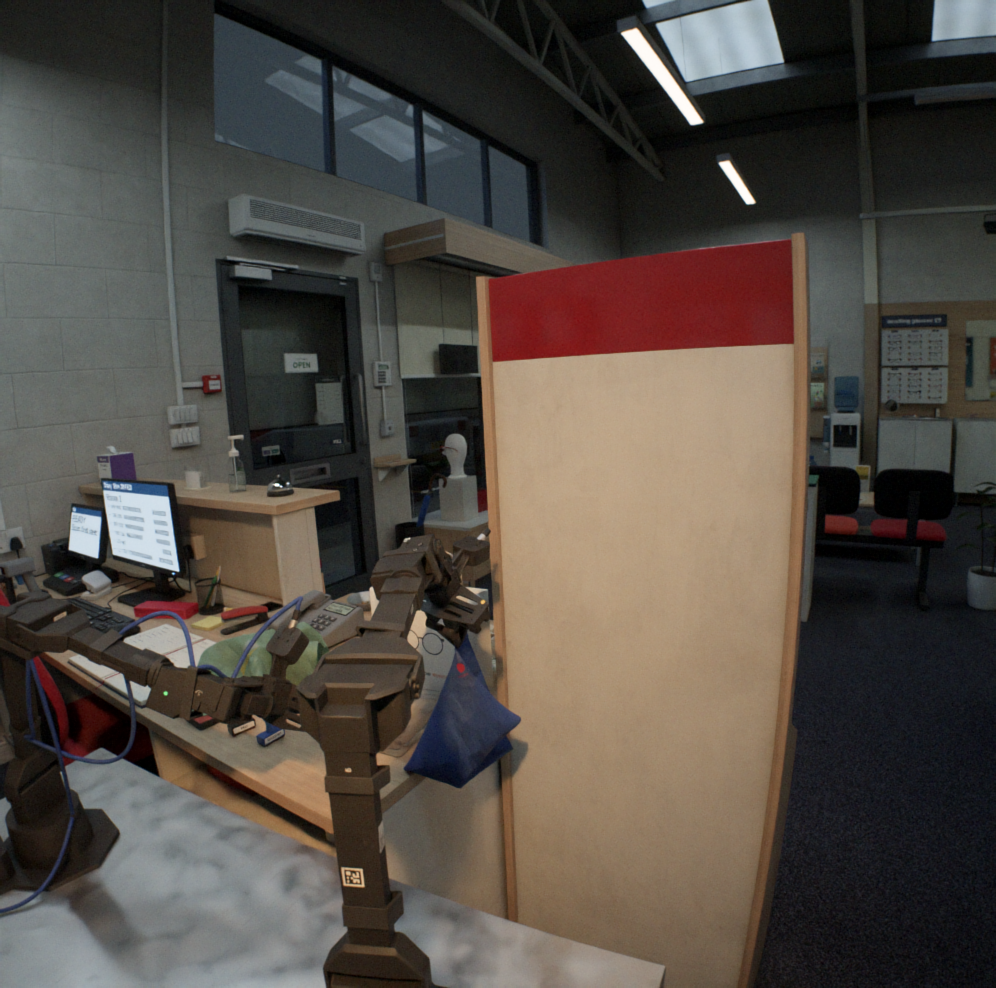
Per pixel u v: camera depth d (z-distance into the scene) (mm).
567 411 1016
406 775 987
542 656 1129
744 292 830
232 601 1921
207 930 726
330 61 3550
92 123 2321
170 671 751
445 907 777
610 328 950
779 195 6508
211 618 1740
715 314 858
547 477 1059
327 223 3357
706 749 980
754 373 844
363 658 582
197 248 2852
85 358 2438
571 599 1074
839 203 6175
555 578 1085
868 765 1973
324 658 584
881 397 6216
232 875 834
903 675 2573
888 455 6029
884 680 2553
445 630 909
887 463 6048
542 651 1127
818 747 2126
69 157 2263
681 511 939
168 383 2788
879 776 1903
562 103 6122
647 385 934
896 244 5939
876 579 3884
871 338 6229
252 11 2990
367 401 3958
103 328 2494
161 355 2745
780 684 884
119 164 2459
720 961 1025
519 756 1202
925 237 5760
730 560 909
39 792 828
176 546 1795
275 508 1683
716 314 858
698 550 934
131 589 2082
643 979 639
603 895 1149
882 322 6157
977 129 5215
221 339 3017
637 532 985
